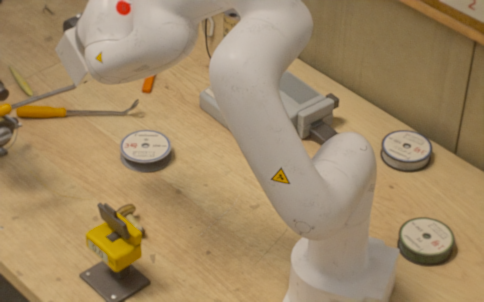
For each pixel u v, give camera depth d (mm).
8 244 1674
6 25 2131
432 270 1651
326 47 2003
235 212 1740
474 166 1847
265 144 1305
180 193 1771
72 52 1563
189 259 1658
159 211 1737
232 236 1698
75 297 1594
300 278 1529
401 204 1762
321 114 1875
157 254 1665
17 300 2595
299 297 1550
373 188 1457
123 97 1963
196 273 1636
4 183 1780
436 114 1863
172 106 1946
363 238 1496
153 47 1390
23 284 1617
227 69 1278
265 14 1331
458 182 1806
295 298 1563
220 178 1801
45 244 1676
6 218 1718
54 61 2043
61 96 1961
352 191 1381
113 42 1447
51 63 2038
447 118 1848
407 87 1888
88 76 1580
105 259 1559
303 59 2066
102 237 1568
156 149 1819
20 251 1663
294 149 1306
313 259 1526
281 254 1670
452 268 1656
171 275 1632
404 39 1846
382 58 1905
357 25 1917
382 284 1522
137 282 1608
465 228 1723
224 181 1796
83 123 1904
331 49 1995
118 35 1451
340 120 1926
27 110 1897
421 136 1860
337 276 1520
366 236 1503
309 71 2036
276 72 1299
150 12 1389
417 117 1901
